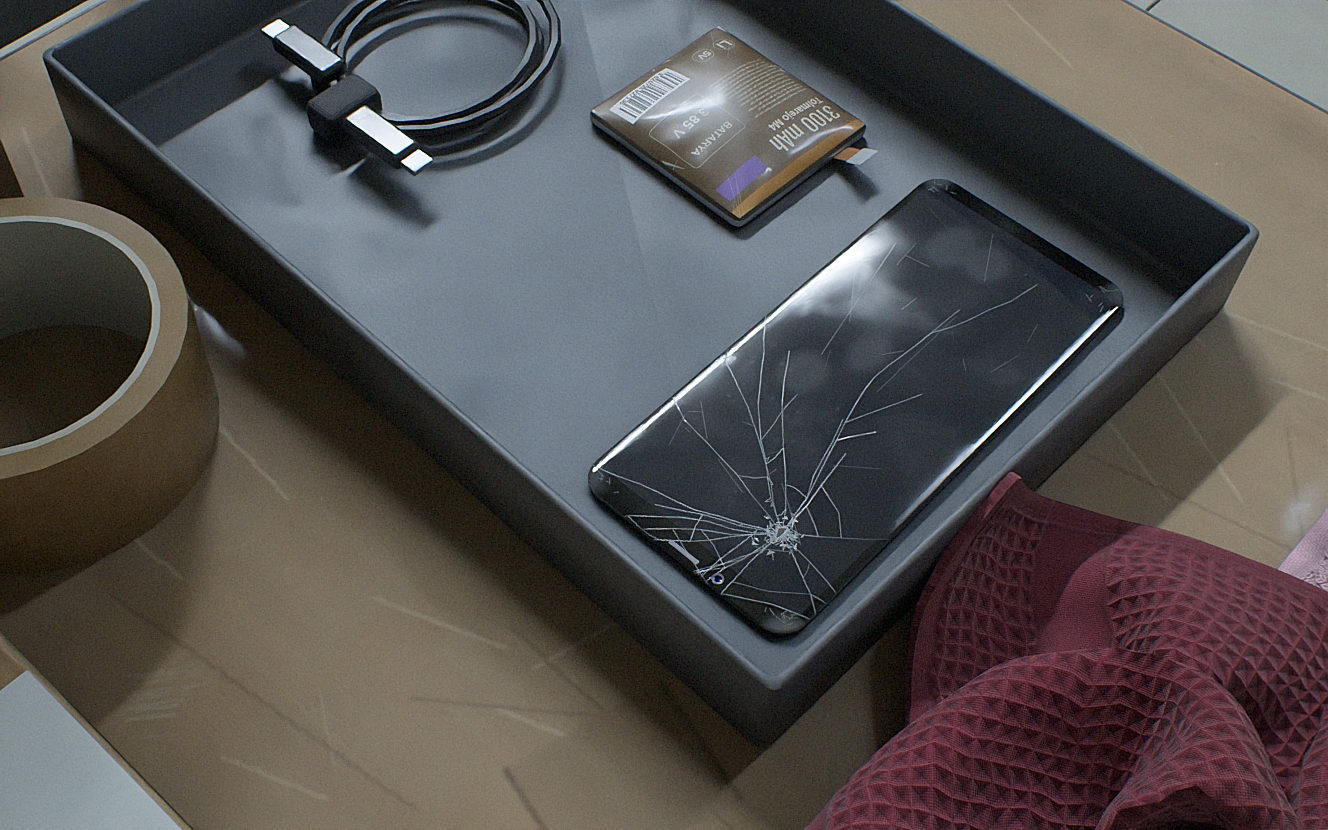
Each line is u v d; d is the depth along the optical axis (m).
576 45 0.549
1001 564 0.430
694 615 0.388
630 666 0.418
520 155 0.518
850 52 0.547
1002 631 0.423
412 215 0.502
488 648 0.420
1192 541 0.440
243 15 0.540
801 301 0.483
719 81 0.525
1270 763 0.373
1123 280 0.497
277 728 0.405
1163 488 0.456
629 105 0.522
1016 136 0.513
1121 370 0.440
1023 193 0.516
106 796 0.370
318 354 0.468
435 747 0.403
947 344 0.476
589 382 0.467
